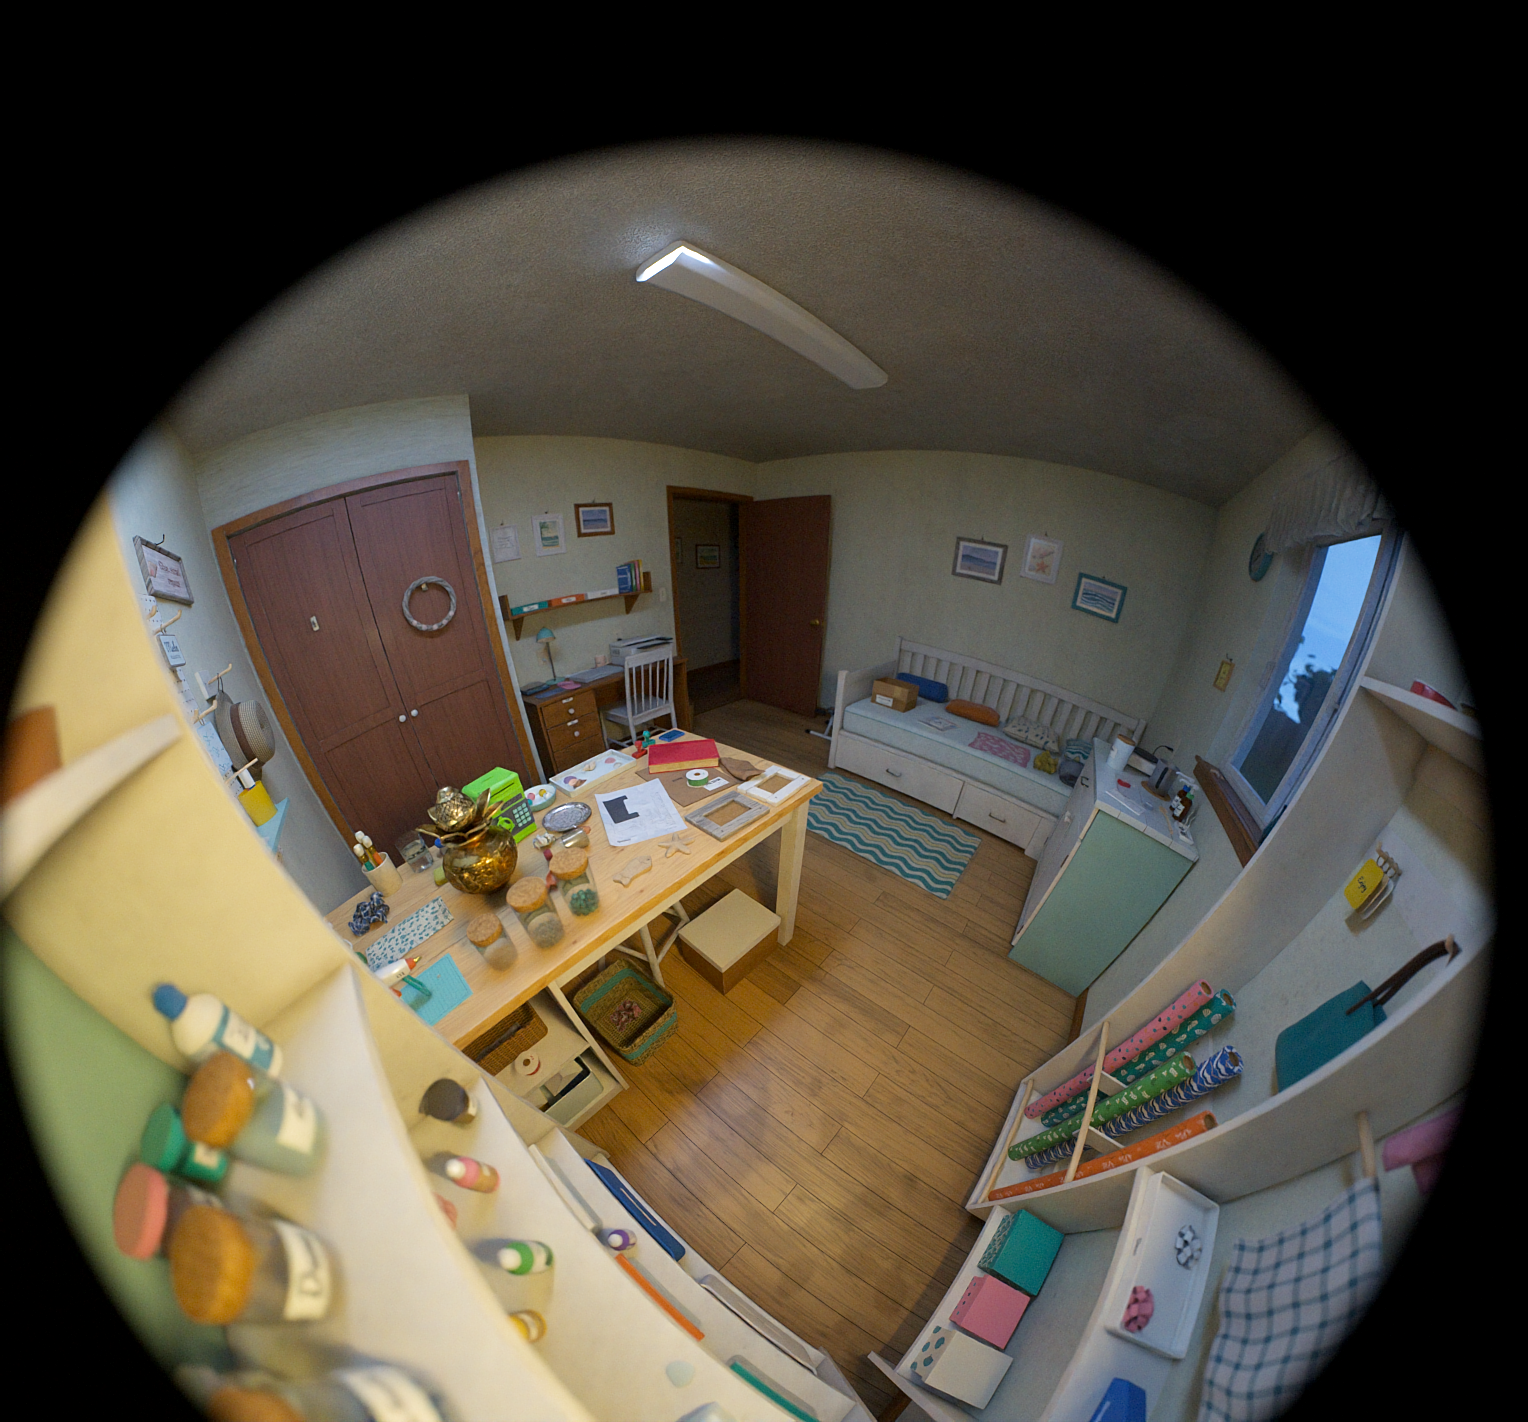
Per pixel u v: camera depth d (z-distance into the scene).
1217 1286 0.168
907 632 2.730
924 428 1.368
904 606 2.612
